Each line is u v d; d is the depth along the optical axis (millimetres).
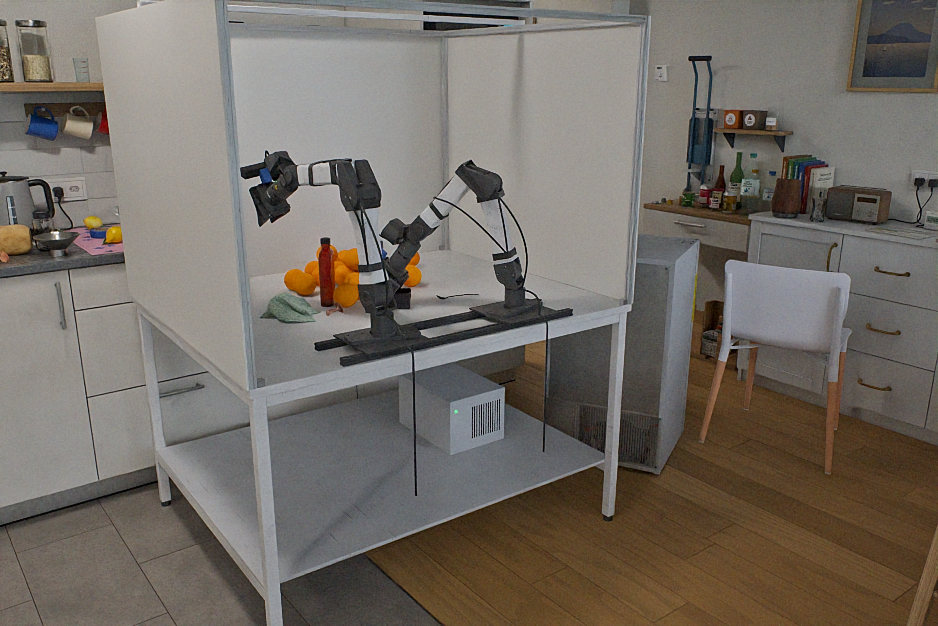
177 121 1953
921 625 2115
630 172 2498
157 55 1995
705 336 4471
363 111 3032
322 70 2900
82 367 2744
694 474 3132
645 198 4881
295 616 2307
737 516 2833
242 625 2269
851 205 3631
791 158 3858
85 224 3056
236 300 1821
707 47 4357
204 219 1911
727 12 4225
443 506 2452
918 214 3597
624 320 2598
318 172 2154
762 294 3145
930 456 3282
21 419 2658
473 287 2784
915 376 3367
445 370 3019
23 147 3016
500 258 2354
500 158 3008
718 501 2933
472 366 3804
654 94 4693
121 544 2661
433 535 2715
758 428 3541
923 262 3263
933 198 3573
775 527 2764
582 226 2712
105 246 2818
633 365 3028
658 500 2940
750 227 4017
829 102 3873
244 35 2710
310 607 2346
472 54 3041
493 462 2731
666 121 4658
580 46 2581
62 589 2427
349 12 2393
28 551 2621
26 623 2277
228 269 1831
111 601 2372
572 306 2555
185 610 2333
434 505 2457
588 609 2338
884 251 3381
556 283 2838
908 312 3345
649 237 3276
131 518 2817
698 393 3932
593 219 2664
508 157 2969
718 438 3443
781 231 3746
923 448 3352
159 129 2087
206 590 2423
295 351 2135
